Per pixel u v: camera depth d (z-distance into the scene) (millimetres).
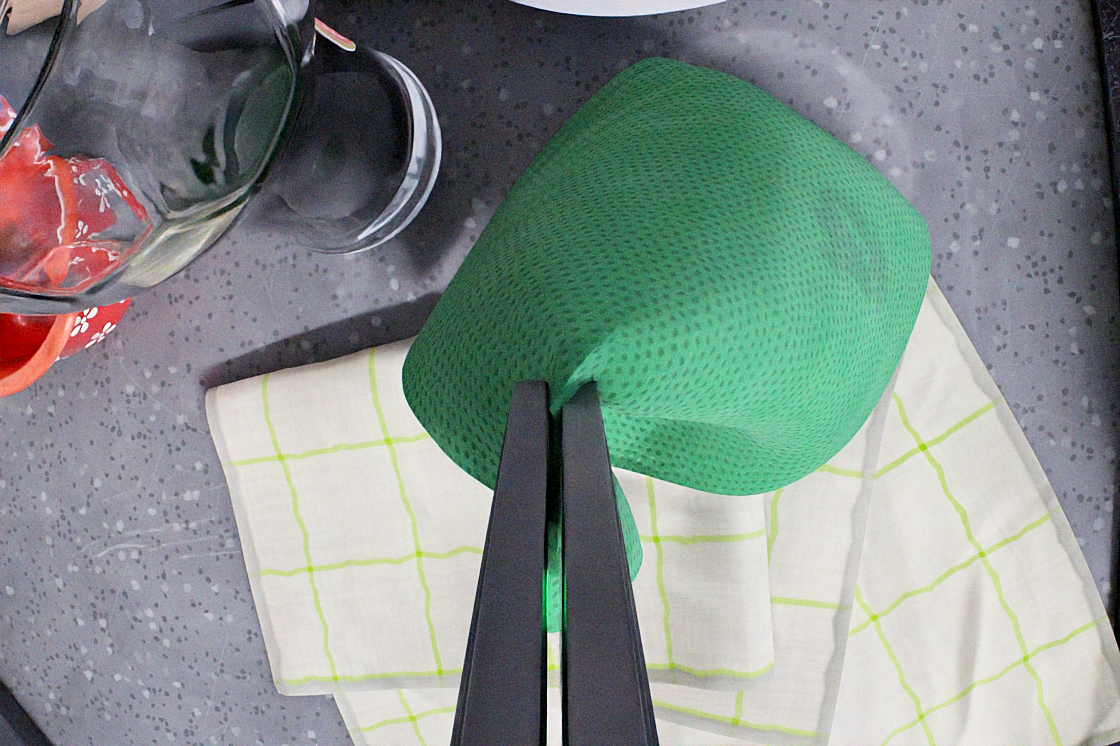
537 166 212
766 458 197
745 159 171
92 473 257
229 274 245
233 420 240
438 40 230
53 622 265
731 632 207
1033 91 209
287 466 240
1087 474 216
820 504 219
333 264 240
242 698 256
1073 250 212
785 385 151
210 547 253
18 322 245
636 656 76
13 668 270
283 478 242
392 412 230
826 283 160
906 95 215
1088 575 215
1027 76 209
